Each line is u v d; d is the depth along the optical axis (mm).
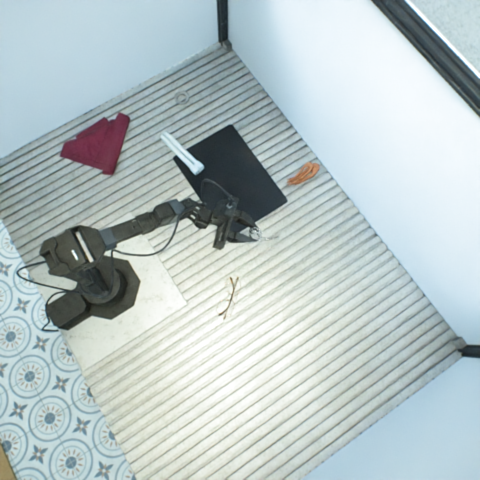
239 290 1327
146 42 1369
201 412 1227
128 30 1282
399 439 1024
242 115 1490
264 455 1184
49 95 1324
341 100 1112
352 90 1043
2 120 1301
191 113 1501
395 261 1341
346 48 971
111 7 1175
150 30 1334
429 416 1038
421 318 1291
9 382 1909
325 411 1216
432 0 886
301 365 1252
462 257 1028
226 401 1224
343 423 1207
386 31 830
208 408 1230
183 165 1433
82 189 1411
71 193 1407
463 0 824
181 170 1428
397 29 802
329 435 1199
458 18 855
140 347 1267
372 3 821
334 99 1140
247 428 1204
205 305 1302
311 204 1396
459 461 792
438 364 1253
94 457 1823
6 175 1425
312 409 1218
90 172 1428
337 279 1325
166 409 1219
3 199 1402
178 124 1480
